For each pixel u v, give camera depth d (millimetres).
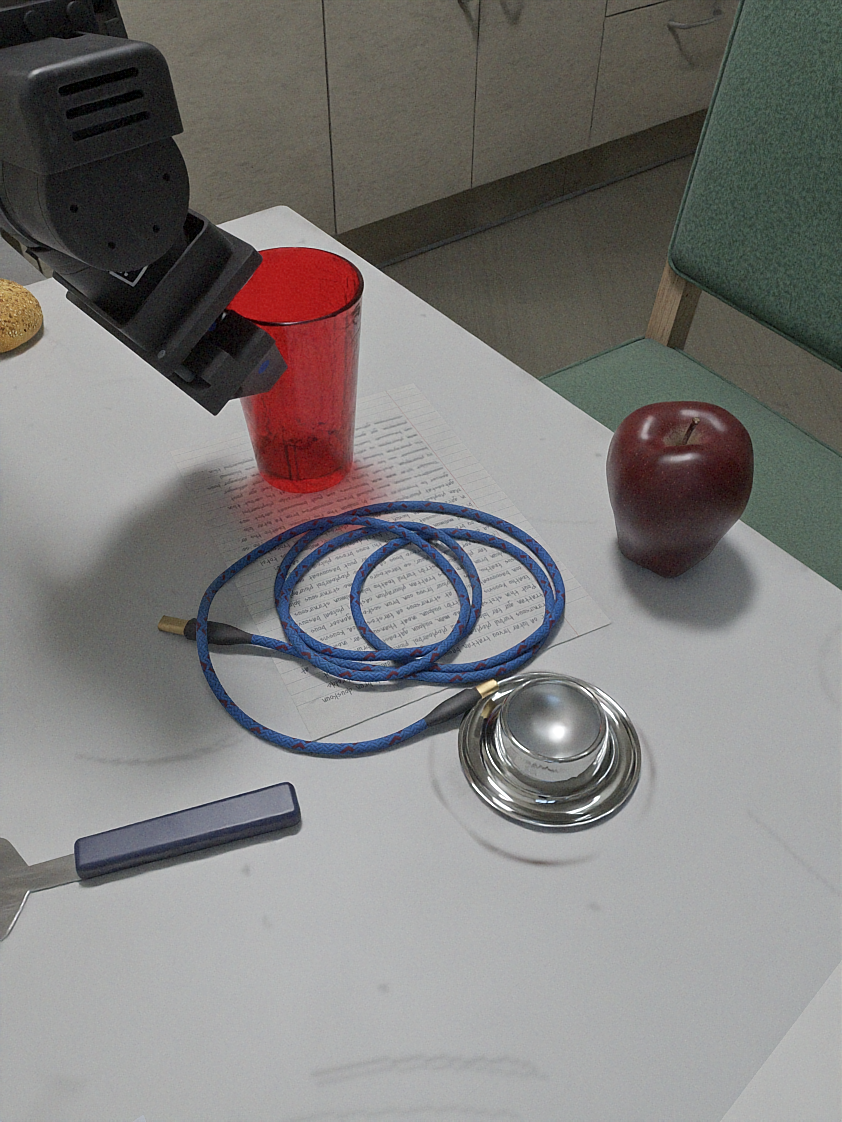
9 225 403
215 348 447
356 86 1841
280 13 1669
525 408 643
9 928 394
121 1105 351
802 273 951
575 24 2081
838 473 981
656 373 1091
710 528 486
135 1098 352
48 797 438
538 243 2309
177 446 612
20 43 351
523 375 670
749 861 419
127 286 434
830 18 848
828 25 851
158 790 441
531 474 597
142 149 354
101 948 390
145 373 667
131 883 410
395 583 531
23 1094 353
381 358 683
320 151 1875
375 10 1775
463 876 413
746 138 953
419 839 425
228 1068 359
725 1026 371
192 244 426
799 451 1002
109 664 491
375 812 434
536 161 2243
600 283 2182
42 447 611
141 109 339
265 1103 351
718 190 1000
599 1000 378
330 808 435
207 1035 367
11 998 376
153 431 623
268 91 1738
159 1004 375
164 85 341
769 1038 369
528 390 658
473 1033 369
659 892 409
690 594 528
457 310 2098
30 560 541
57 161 328
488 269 2221
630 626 512
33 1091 353
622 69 2243
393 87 1893
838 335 942
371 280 757
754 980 384
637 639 505
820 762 454
